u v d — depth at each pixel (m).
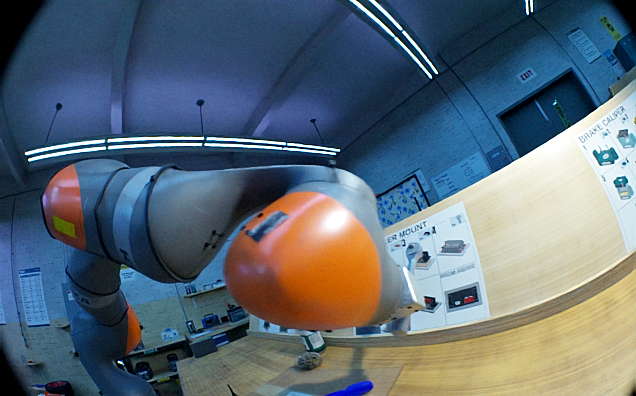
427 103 3.394
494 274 0.381
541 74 1.836
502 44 2.148
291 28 1.968
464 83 2.849
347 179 0.207
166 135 1.930
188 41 1.547
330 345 0.682
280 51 2.255
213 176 0.205
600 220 0.193
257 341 1.036
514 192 0.392
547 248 0.295
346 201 0.181
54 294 1.050
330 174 0.207
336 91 3.412
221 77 2.255
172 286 2.435
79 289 0.206
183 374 0.657
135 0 0.638
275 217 0.155
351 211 0.174
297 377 0.501
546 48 1.575
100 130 1.745
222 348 1.038
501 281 0.362
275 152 3.219
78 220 0.141
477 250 0.434
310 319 0.136
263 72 2.485
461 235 0.480
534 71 1.911
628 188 0.126
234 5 1.404
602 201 0.193
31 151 0.599
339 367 0.503
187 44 1.575
